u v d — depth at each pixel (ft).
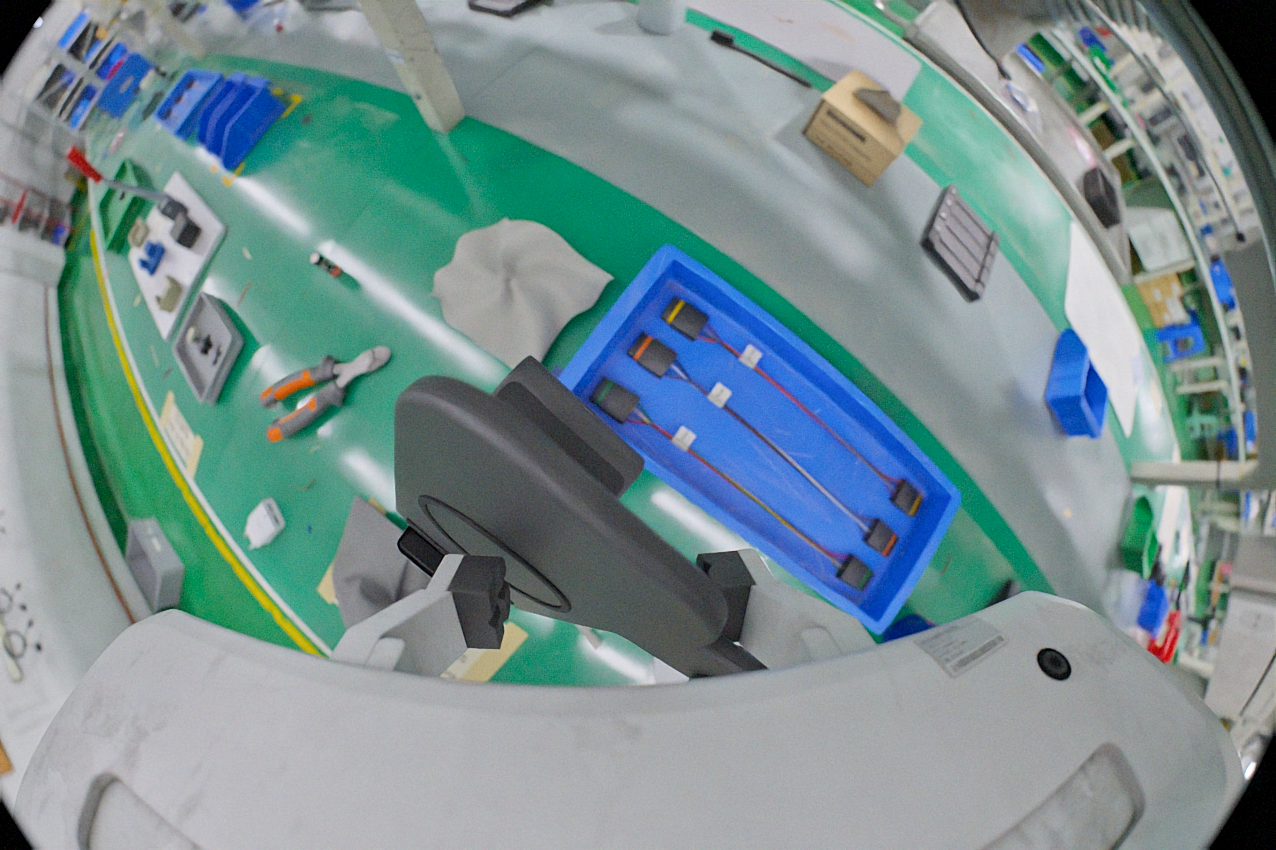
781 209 1.316
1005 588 1.265
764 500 1.262
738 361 1.271
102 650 1.916
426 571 0.539
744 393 1.269
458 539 0.406
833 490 1.266
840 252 1.316
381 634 0.203
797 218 1.316
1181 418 4.125
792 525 1.238
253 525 1.191
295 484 1.270
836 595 1.121
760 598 0.262
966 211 1.281
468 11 1.333
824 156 1.326
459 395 0.180
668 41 1.334
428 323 1.289
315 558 1.265
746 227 1.312
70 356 3.673
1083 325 1.318
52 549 1.770
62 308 3.599
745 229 1.312
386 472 1.276
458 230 1.298
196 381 1.213
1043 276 1.333
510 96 1.317
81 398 3.756
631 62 1.328
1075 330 1.320
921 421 1.308
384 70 1.319
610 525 0.187
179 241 1.134
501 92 1.318
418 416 0.199
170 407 1.262
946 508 1.135
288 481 1.270
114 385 3.821
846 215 1.320
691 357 1.270
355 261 1.291
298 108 1.308
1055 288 1.334
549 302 1.227
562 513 0.189
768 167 1.321
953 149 1.341
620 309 1.132
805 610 0.234
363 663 0.178
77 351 3.802
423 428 0.208
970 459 1.305
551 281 1.211
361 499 1.266
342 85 1.312
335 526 1.269
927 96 1.350
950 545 1.293
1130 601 1.309
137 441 3.815
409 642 0.223
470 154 1.305
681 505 1.285
